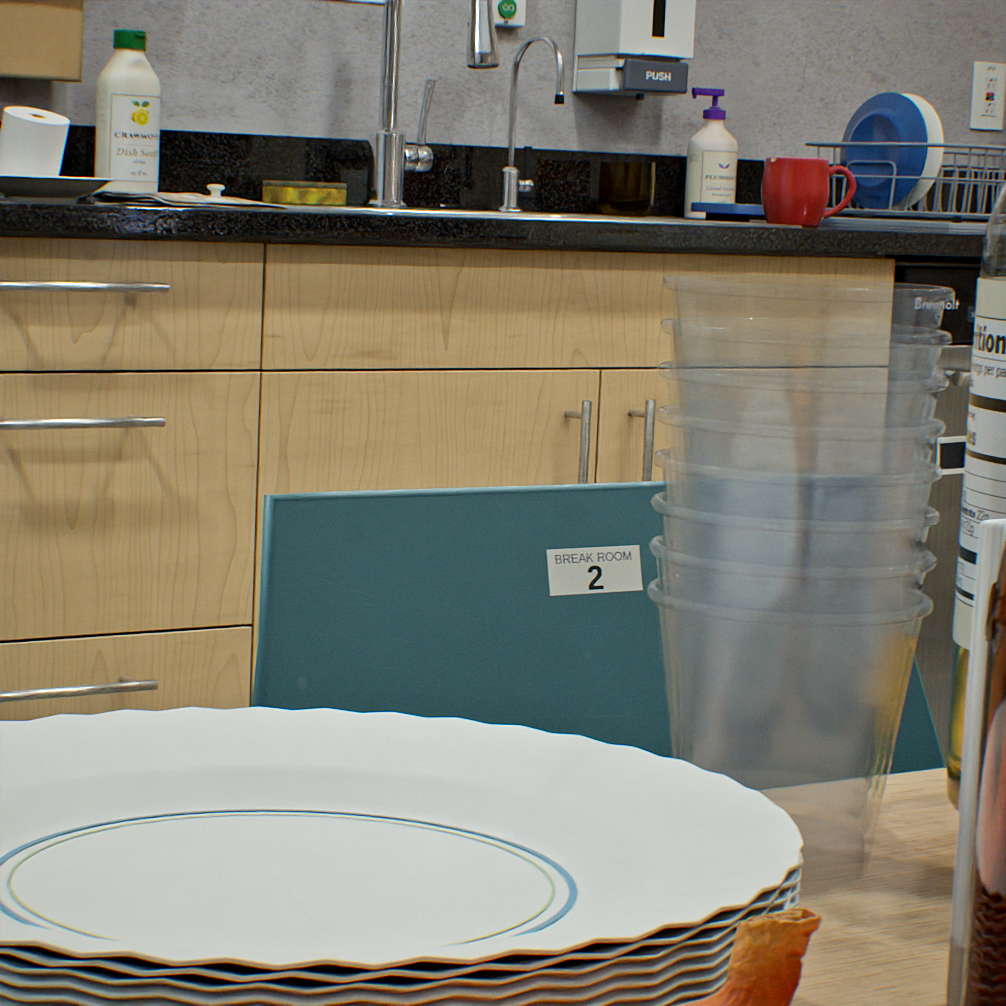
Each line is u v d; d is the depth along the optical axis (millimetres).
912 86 4095
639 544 1176
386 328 2902
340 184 3396
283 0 3456
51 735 646
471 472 2993
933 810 810
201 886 563
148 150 3210
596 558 1161
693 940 496
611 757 641
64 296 2680
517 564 1139
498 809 626
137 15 3342
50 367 2682
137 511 2761
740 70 3900
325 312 2855
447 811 631
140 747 648
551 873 584
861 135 3721
